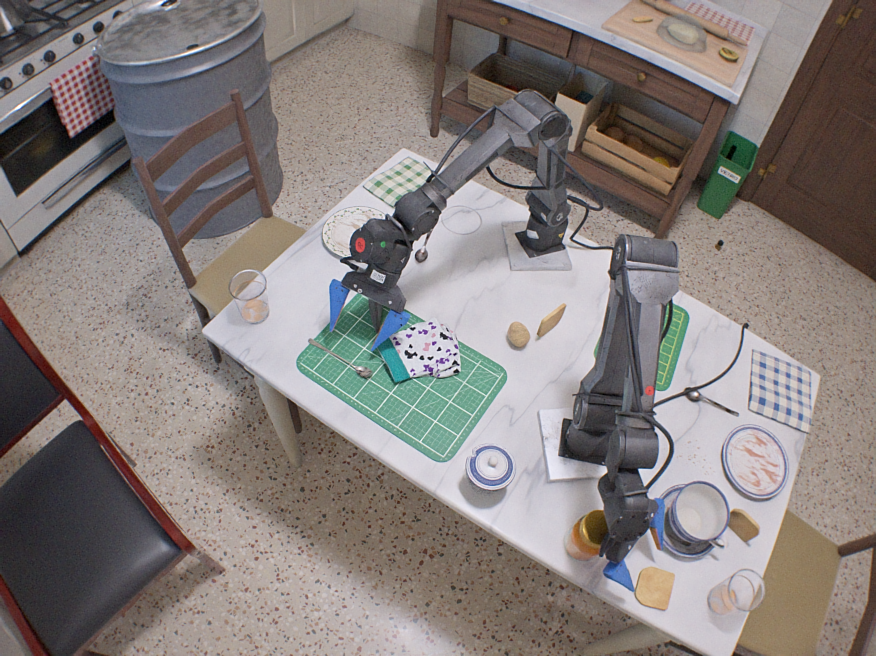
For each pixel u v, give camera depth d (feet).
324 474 5.969
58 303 6.880
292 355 3.808
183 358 6.588
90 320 6.774
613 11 6.494
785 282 7.977
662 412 3.756
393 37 10.729
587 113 7.865
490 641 5.138
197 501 5.673
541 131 3.176
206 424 6.160
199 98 5.889
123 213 7.825
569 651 5.105
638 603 3.052
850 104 6.656
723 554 3.224
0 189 6.146
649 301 2.596
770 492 3.415
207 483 5.793
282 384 3.686
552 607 5.350
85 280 7.116
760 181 8.590
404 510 5.822
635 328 2.518
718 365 3.995
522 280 4.286
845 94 6.603
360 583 5.375
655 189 7.878
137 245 7.498
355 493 5.882
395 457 3.474
